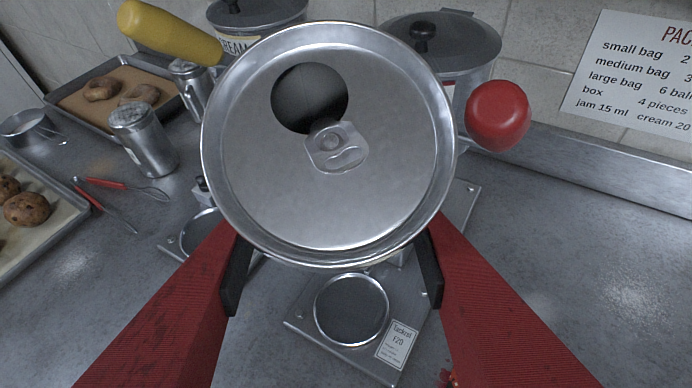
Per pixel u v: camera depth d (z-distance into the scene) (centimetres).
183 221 56.0
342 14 60.7
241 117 8.0
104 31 105.1
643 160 49.2
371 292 45.9
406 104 8.2
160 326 6.3
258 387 40.8
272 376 41.5
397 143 8.0
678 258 47.8
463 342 6.4
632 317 43.1
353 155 8.0
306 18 46.6
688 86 42.4
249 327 45.5
